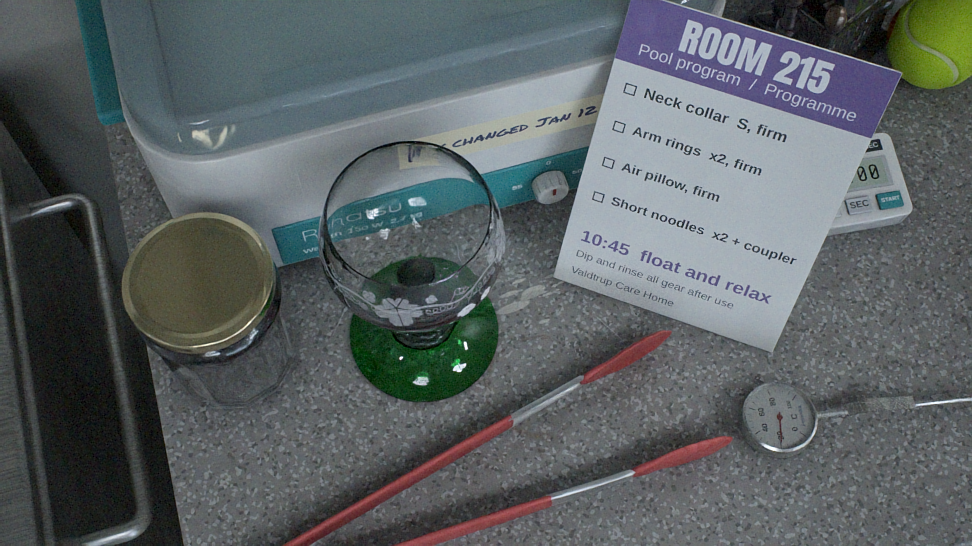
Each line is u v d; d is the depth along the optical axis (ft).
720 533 2.418
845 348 2.584
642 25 2.225
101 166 3.999
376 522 2.436
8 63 3.458
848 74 2.160
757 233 2.414
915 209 2.726
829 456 2.483
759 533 2.417
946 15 2.695
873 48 2.849
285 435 2.518
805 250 2.403
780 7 2.761
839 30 2.606
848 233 2.703
